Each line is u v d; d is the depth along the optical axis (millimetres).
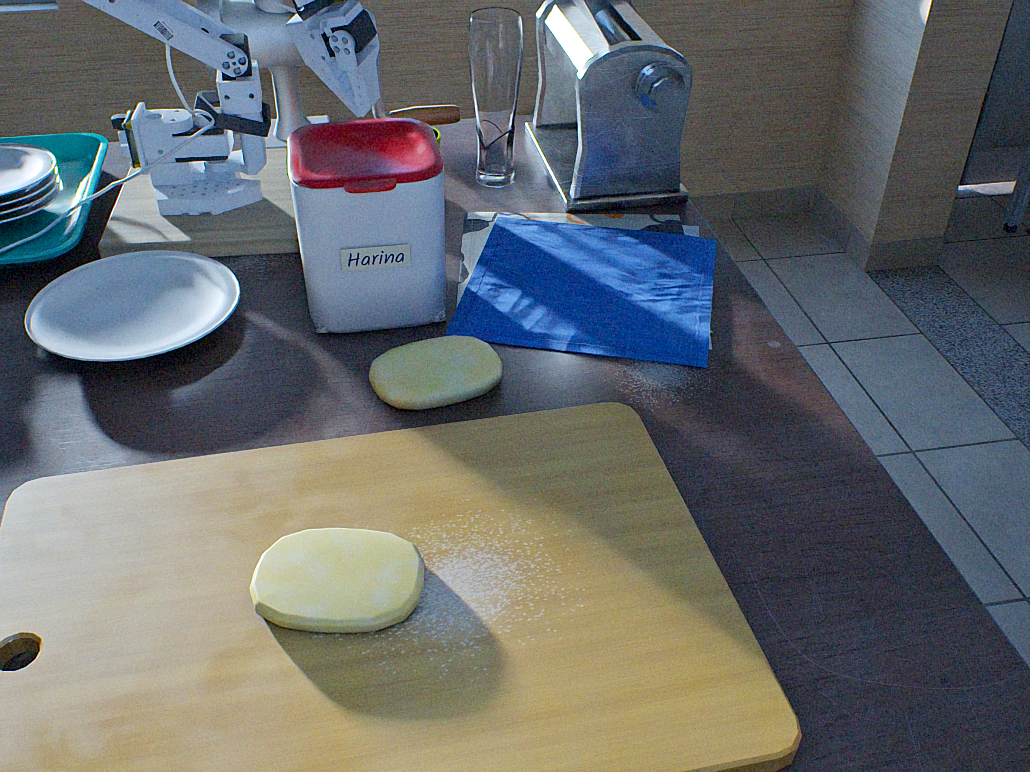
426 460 648
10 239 899
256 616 545
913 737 506
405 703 502
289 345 776
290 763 475
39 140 1035
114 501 616
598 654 527
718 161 2794
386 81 2494
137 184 955
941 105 2429
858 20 2578
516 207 961
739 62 2635
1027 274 2665
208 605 551
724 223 2881
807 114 2759
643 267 867
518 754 480
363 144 765
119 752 479
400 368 731
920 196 2572
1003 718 515
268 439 687
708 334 785
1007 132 2989
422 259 757
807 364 760
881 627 561
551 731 490
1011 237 2826
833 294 2579
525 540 592
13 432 691
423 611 549
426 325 799
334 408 714
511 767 474
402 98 2527
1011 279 2644
